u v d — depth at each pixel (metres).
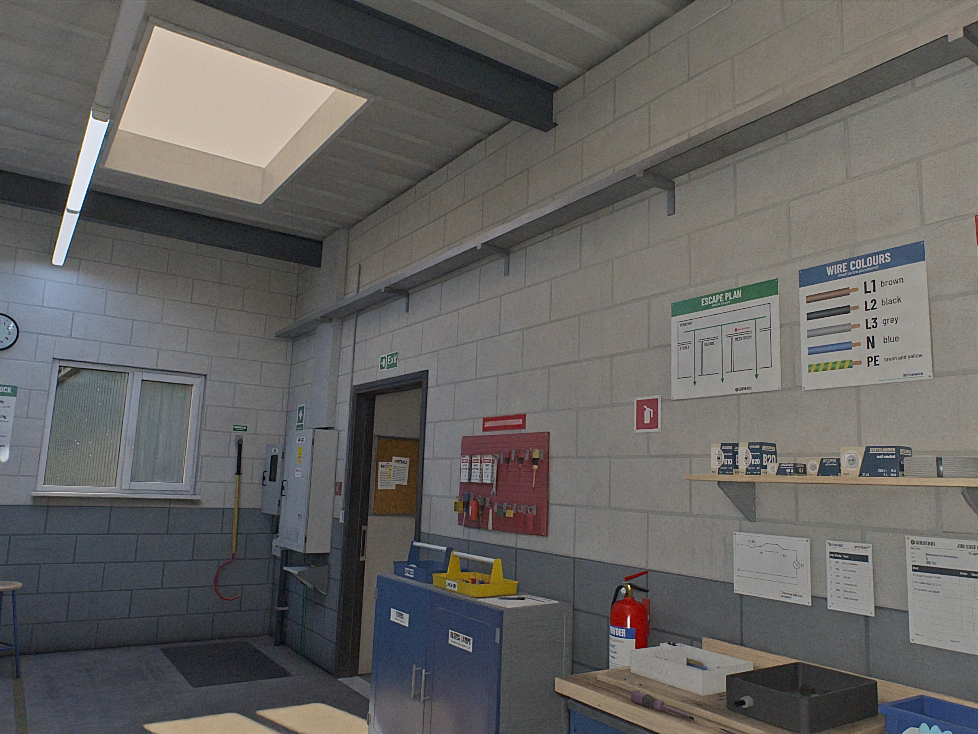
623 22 3.266
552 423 3.526
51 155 4.934
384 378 5.162
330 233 6.349
